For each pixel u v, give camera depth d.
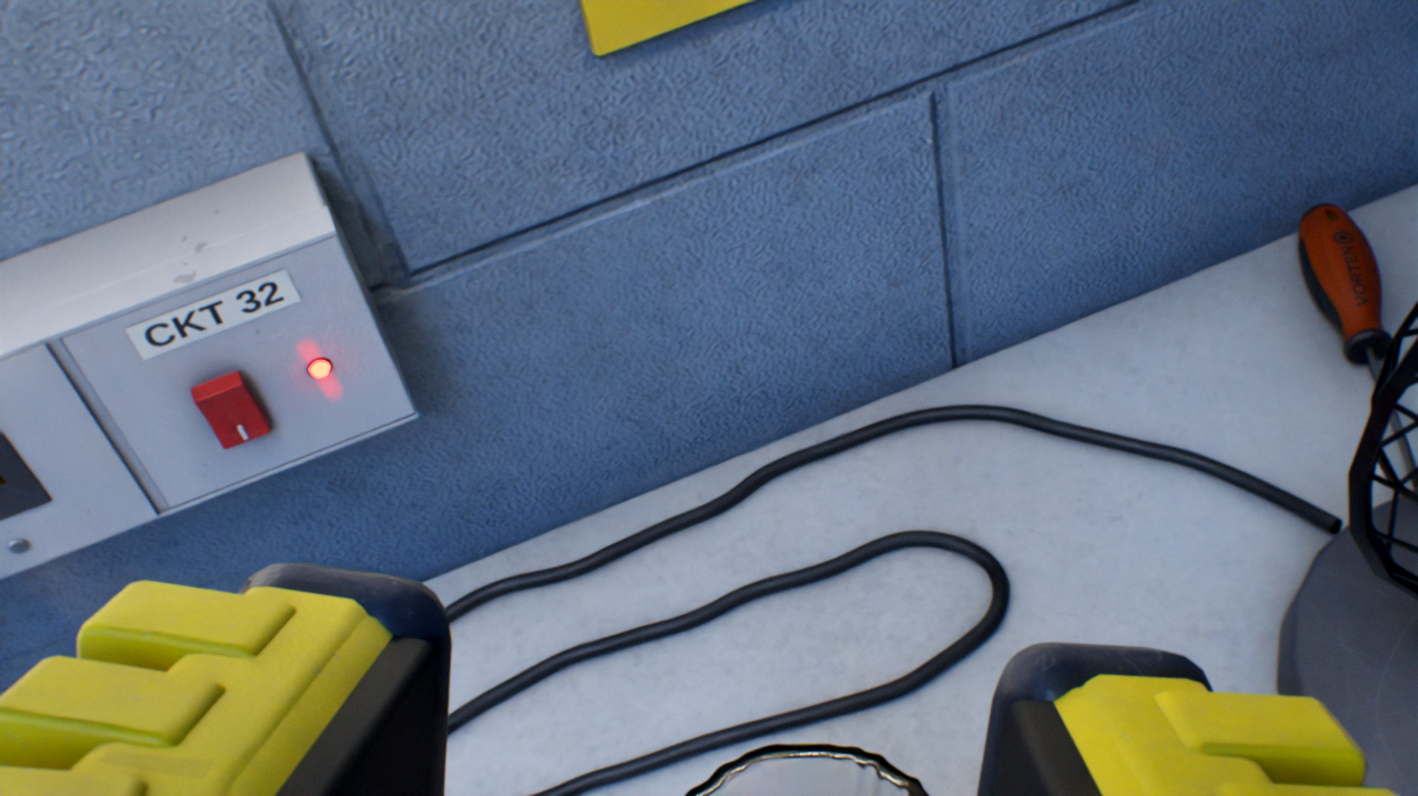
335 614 0.107
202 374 0.547
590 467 0.708
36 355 0.518
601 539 0.695
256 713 0.095
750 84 0.602
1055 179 0.689
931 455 0.696
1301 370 0.694
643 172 0.612
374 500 0.677
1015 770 0.106
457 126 0.570
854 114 0.628
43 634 0.663
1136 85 0.669
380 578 0.111
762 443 0.737
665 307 0.661
